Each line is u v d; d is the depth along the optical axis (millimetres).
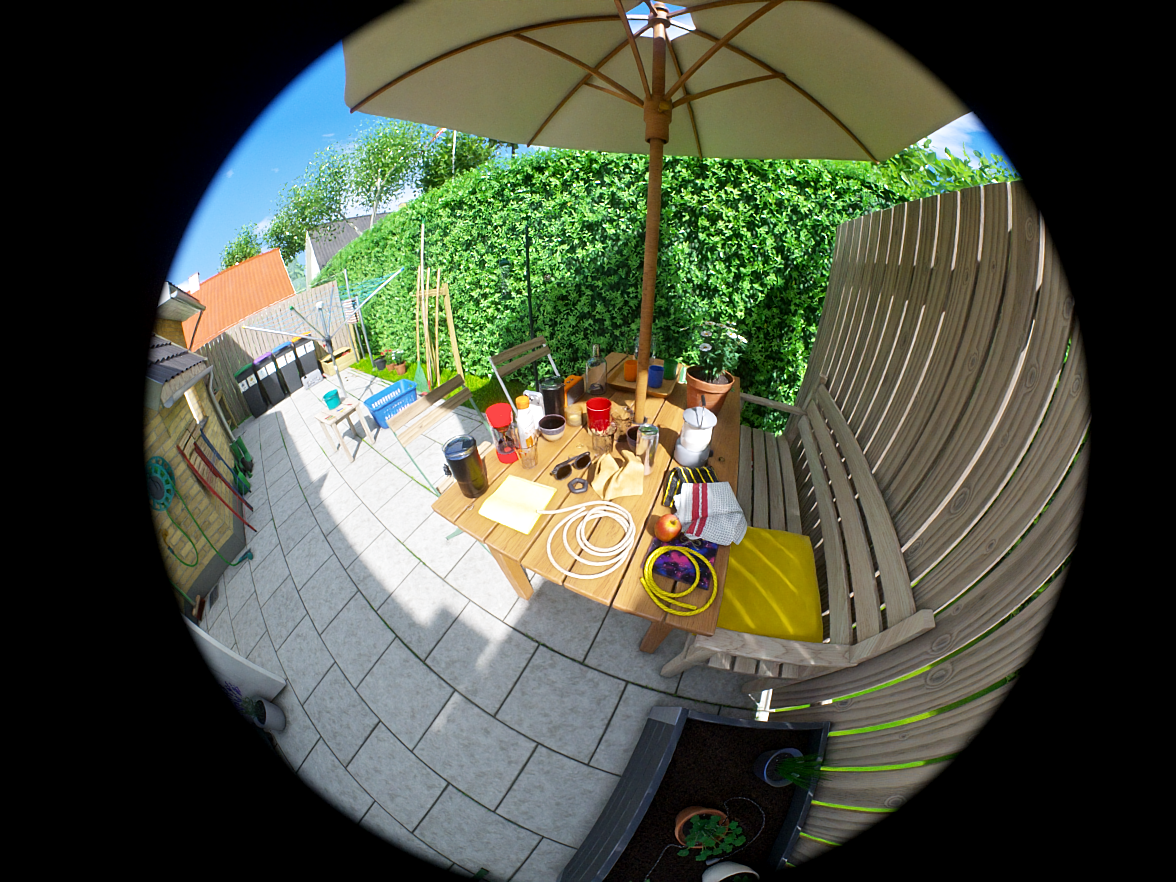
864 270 798
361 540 1151
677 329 1874
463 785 315
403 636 795
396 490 1528
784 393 1833
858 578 495
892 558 408
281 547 868
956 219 201
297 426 2025
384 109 276
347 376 3246
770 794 189
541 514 655
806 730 327
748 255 1459
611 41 305
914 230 399
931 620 214
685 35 253
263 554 743
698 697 730
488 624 954
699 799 224
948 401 353
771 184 1148
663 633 697
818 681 471
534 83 460
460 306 2476
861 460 697
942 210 240
